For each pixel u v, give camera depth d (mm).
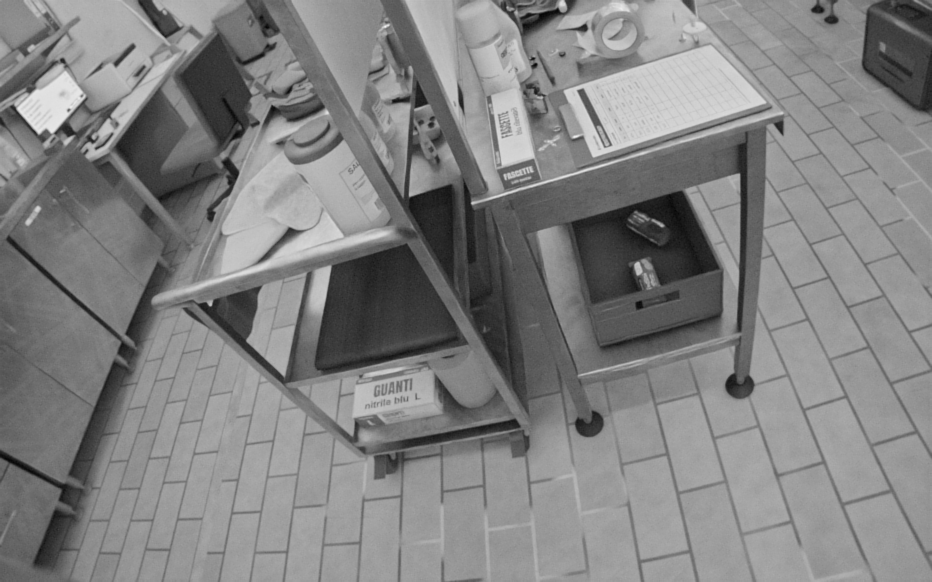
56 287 2007
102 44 3306
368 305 1271
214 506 1668
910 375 1148
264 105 3985
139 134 3132
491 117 907
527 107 943
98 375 2092
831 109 1877
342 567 1383
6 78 2175
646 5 1092
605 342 1238
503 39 920
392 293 1269
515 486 1392
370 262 1376
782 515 1075
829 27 2227
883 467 1043
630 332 1218
